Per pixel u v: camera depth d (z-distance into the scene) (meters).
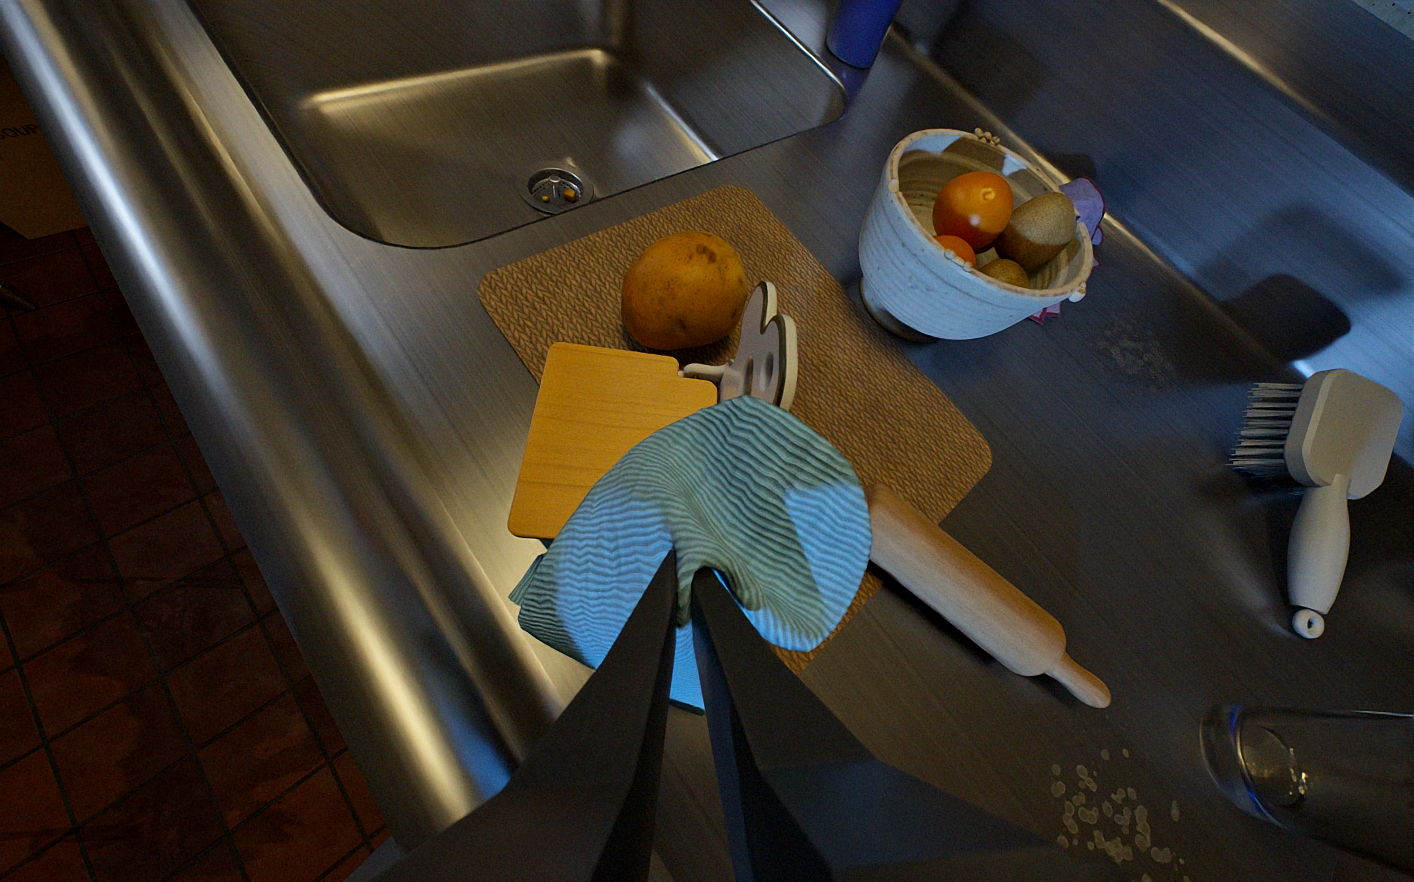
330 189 0.540
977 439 0.337
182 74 0.315
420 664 0.161
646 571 0.121
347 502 0.180
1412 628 0.363
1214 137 0.425
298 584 0.159
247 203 0.285
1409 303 0.389
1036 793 0.248
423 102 0.645
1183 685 0.296
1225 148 0.423
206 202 0.243
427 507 0.237
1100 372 0.406
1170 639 0.308
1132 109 0.456
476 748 0.156
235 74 0.326
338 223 0.295
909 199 0.365
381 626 0.161
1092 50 0.456
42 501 0.875
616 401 0.201
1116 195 0.498
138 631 0.831
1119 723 0.275
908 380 0.345
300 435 0.184
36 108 0.215
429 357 0.272
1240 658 0.314
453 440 0.255
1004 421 0.356
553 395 0.197
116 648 0.815
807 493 0.119
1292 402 0.378
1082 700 0.257
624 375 0.207
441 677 0.163
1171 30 0.412
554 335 0.292
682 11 0.634
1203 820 0.263
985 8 0.502
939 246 0.266
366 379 0.258
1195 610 0.323
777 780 0.053
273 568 0.162
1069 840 0.242
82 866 0.706
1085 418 0.378
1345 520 0.334
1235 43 0.393
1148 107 0.447
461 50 0.663
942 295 0.286
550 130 0.684
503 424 0.265
